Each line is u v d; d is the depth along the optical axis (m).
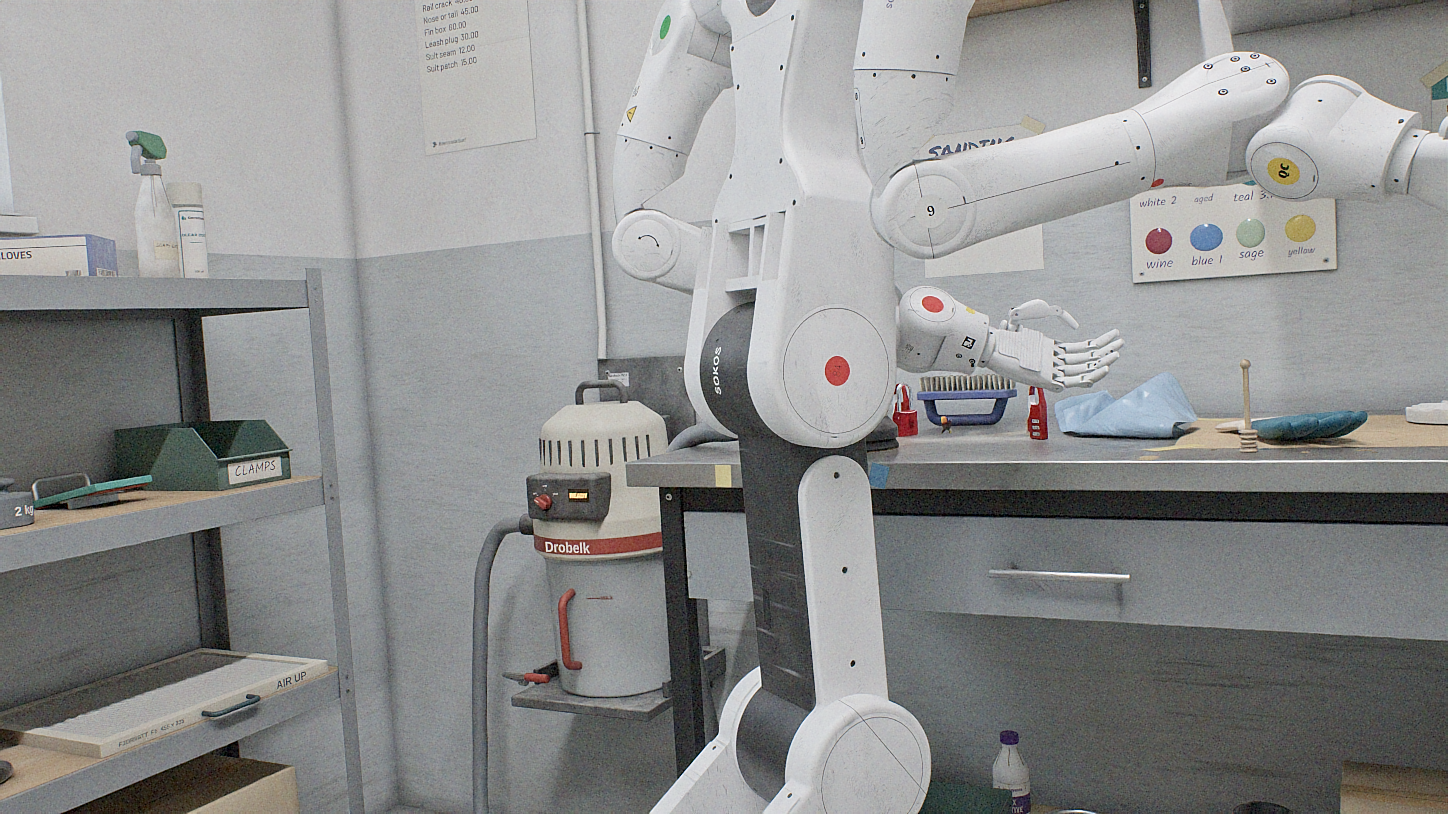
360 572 2.699
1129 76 1.923
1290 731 1.894
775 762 1.222
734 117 2.250
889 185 1.047
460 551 2.643
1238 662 1.921
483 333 2.564
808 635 1.212
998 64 2.017
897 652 2.188
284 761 2.488
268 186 2.490
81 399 2.099
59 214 2.072
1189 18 1.875
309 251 2.587
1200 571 1.391
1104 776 2.034
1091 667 2.029
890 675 2.198
